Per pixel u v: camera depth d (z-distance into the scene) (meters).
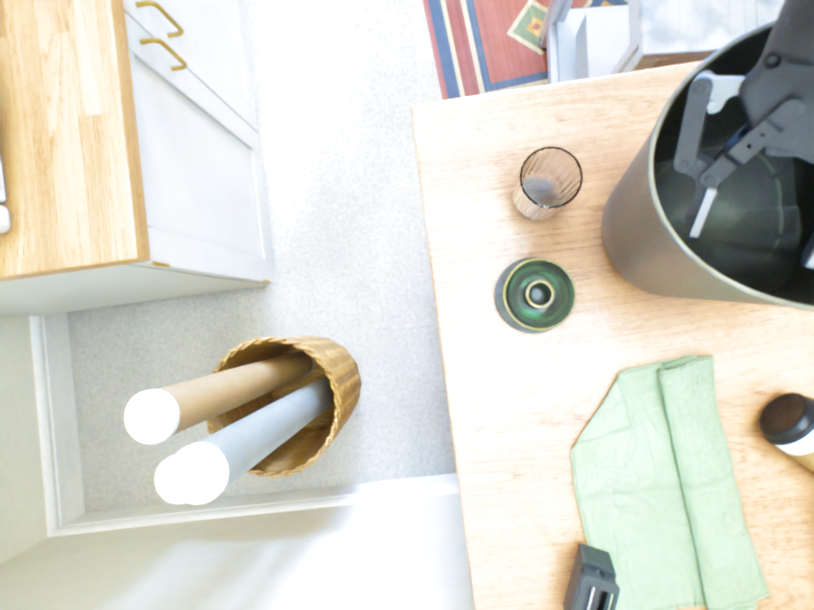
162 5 0.976
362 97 1.490
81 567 1.153
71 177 0.737
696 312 0.632
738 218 0.549
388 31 1.493
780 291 0.486
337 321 1.471
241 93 1.337
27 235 0.738
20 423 1.340
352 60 1.497
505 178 0.654
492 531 0.639
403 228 1.468
